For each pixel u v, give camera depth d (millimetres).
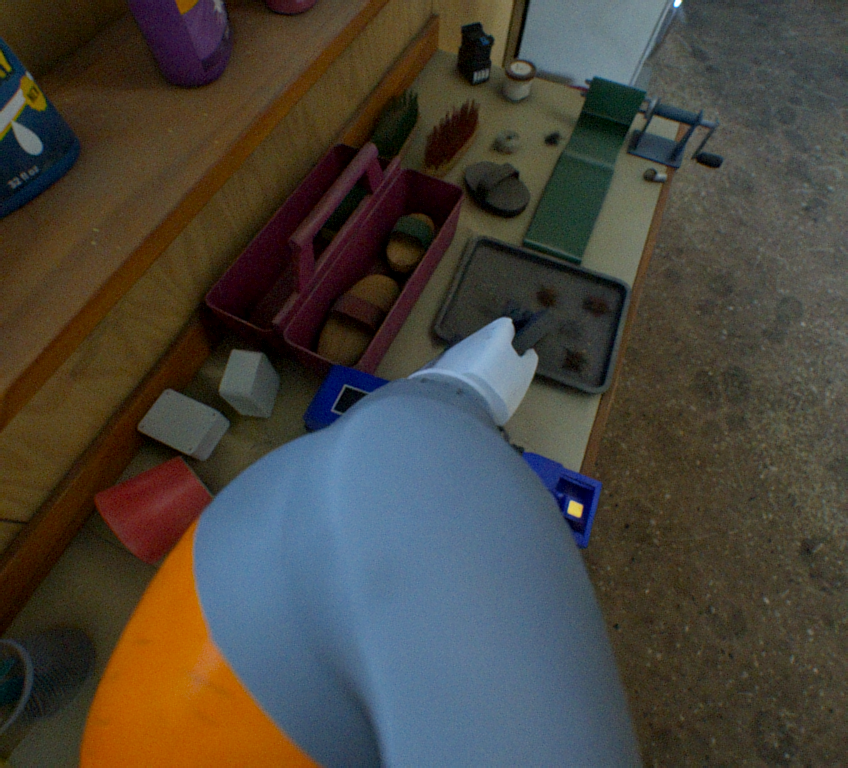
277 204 722
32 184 290
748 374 1664
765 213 2023
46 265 276
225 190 600
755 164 2162
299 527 110
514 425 652
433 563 99
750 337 1734
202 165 318
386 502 106
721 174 2125
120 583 547
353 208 765
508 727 84
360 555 97
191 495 526
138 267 292
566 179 853
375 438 122
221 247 637
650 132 942
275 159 673
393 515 104
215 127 335
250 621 109
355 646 90
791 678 1252
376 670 85
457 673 87
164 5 300
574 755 87
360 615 90
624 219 833
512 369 293
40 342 254
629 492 1462
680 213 2006
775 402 1619
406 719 82
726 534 1414
